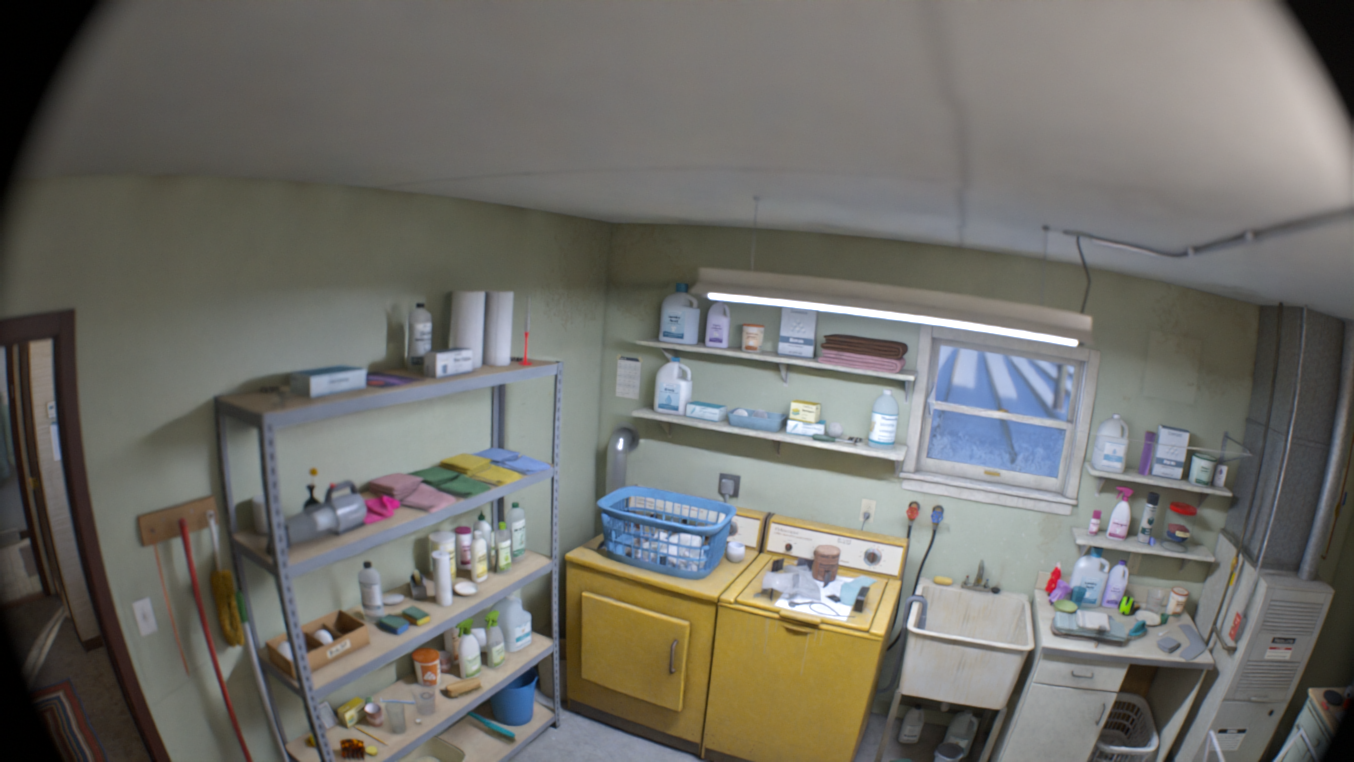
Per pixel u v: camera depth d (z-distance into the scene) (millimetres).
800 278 1969
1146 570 2596
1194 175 747
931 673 2551
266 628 1779
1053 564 2805
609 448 3542
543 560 2802
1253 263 1266
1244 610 1865
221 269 1509
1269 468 1949
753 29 616
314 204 1787
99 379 1161
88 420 1136
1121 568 2553
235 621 1582
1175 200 941
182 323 1411
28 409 2255
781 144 1204
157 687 1326
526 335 2549
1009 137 868
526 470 2605
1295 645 1665
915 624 2891
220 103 755
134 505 1298
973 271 2798
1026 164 1012
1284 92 352
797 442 2999
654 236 3406
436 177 1832
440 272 2404
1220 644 2049
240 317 1608
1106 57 474
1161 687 2441
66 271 1002
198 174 1345
